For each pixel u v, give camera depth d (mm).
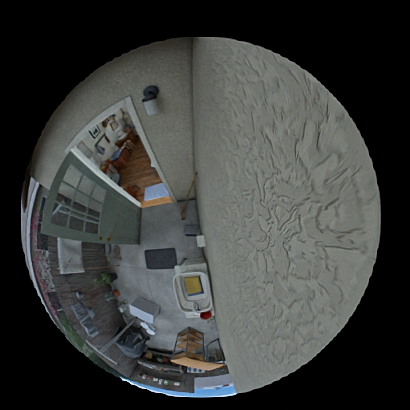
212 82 90
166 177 1333
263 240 114
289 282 60
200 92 196
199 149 555
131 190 2016
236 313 212
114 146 2041
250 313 129
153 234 2009
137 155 2671
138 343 655
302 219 53
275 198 84
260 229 120
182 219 2065
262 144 79
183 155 998
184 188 1729
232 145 148
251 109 63
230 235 253
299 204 55
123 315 1277
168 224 2076
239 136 116
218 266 485
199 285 1081
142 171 2456
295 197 58
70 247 425
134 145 2874
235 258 228
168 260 1870
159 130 619
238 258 208
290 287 57
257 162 99
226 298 347
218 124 174
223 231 318
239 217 186
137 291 1626
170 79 180
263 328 72
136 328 1130
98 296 939
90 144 993
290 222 67
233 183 187
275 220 89
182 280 1138
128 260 1820
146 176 2403
